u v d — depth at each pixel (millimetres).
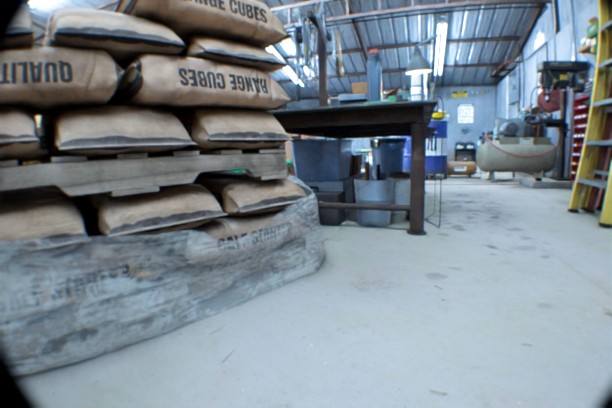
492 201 3005
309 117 2004
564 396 576
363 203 2134
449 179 5242
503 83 8072
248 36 1166
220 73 1056
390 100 1798
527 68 6077
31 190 1178
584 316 878
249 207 1200
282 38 1296
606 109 2093
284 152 1321
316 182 2440
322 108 1836
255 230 1228
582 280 1133
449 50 7430
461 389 647
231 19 1059
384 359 772
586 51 3326
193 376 715
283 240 1344
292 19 6675
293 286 1224
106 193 914
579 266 1275
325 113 1966
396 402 625
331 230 2072
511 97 7022
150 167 930
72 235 781
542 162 4396
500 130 4784
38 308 713
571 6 3819
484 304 1021
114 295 880
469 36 6758
